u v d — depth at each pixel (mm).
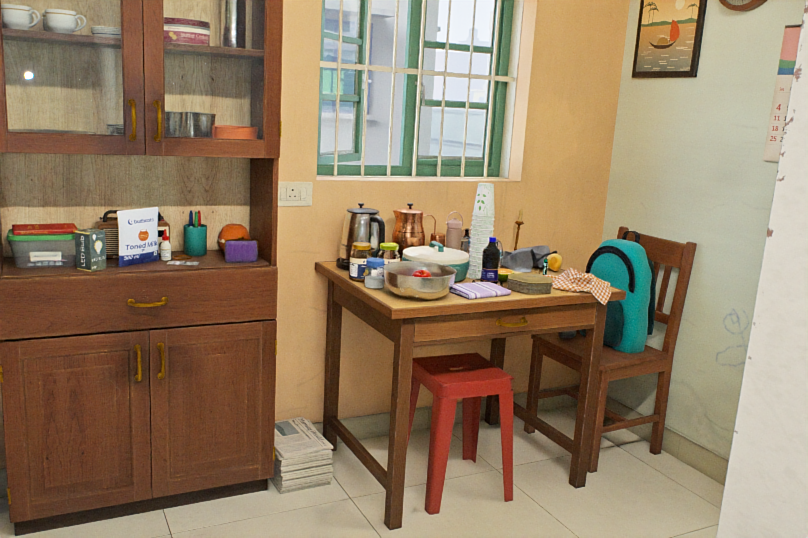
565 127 3136
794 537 499
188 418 2355
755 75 2617
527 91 3023
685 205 2924
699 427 2915
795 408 494
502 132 3192
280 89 2251
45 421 2163
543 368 3380
